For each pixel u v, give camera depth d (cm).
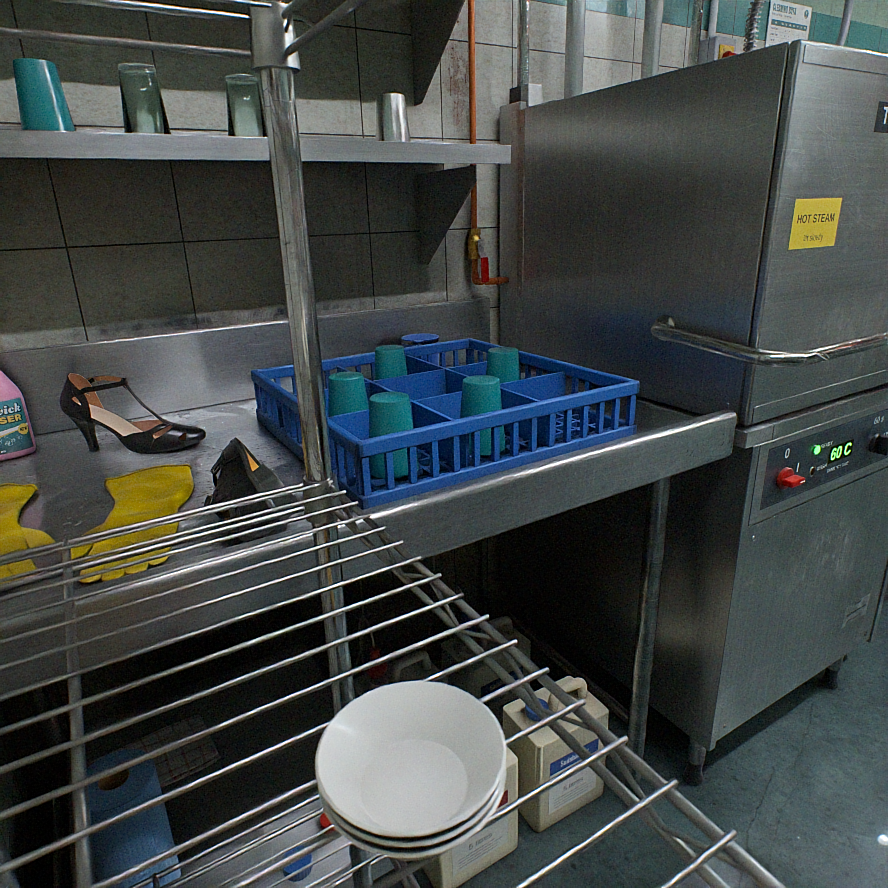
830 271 106.5
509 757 120.7
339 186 134.3
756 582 121.1
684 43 172.6
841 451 123.5
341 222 136.7
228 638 149.9
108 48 107.5
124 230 116.0
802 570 129.9
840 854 124.5
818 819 131.7
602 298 128.8
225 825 25.3
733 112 97.3
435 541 78.3
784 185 93.9
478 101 145.6
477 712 26.5
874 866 122.0
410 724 27.5
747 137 96.2
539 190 138.5
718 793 138.3
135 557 69.8
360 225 139.1
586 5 153.5
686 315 112.1
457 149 117.9
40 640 57.2
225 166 121.8
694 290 109.7
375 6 128.1
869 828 129.4
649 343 120.6
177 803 113.0
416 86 135.4
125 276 118.1
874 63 96.9
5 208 106.2
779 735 152.9
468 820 22.2
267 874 23.4
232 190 123.6
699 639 125.7
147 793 90.3
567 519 154.6
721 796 137.6
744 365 104.4
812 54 88.9
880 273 115.2
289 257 51.2
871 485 135.9
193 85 115.4
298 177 49.6
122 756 94.8
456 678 149.6
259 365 133.7
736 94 96.3
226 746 125.0
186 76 114.5
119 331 120.0
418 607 178.5
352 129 132.5
